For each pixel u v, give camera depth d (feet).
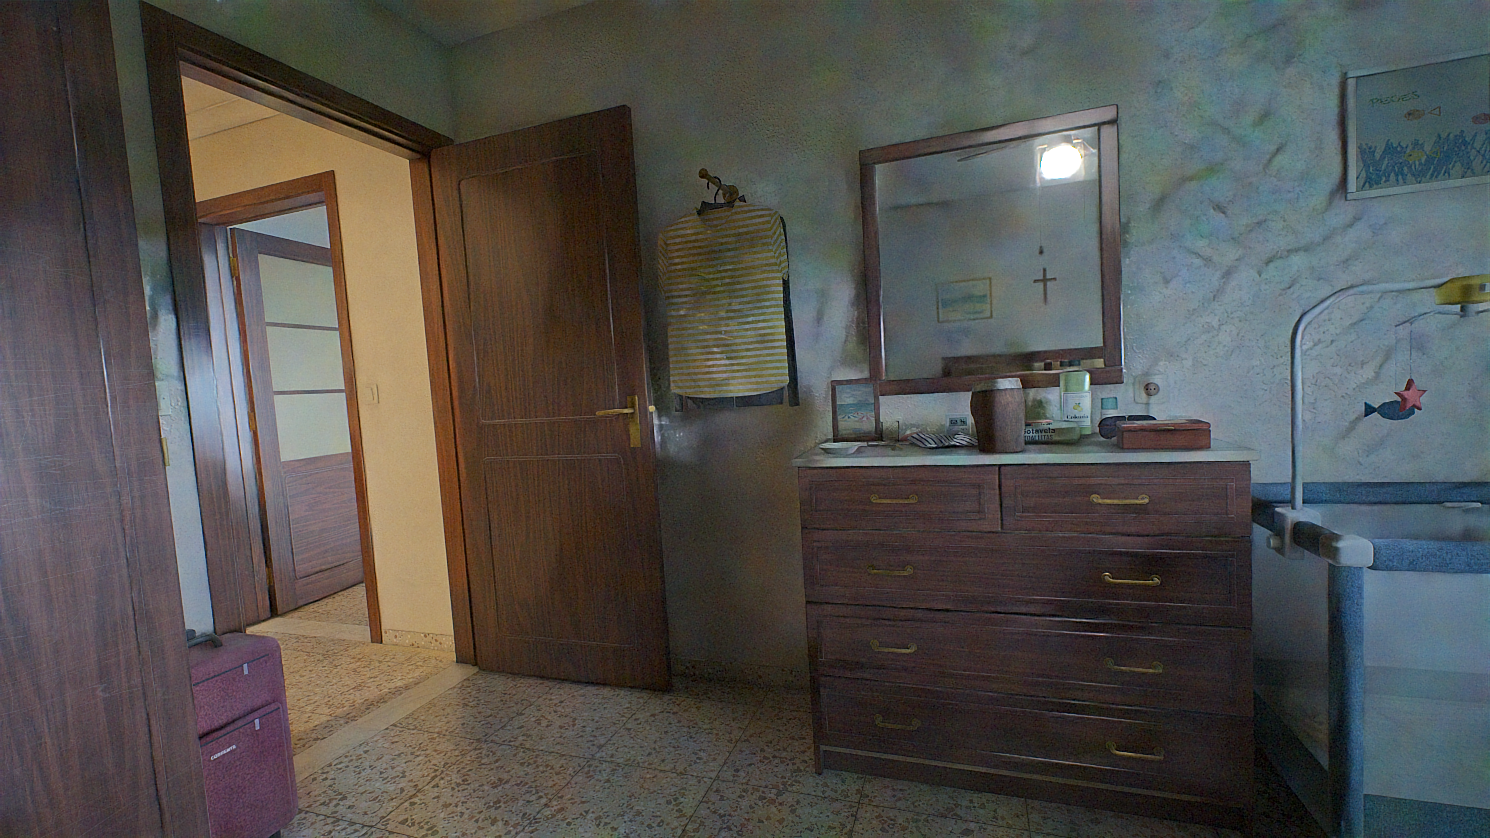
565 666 7.798
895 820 5.036
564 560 7.673
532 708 7.204
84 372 3.215
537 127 7.301
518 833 5.159
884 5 6.381
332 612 11.030
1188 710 4.639
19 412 2.989
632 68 7.352
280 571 11.051
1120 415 5.983
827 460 5.324
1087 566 4.746
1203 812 4.766
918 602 5.187
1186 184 5.660
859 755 5.632
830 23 6.570
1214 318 5.673
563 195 7.260
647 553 7.279
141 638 3.383
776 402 6.830
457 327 7.922
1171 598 4.579
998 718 5.052
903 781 5.510
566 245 7.301
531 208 7.418
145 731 3.395
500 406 7.802
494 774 5.987
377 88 7.182
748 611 7.428
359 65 6.976
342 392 12.491
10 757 2.919
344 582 12.306
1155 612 4.620
